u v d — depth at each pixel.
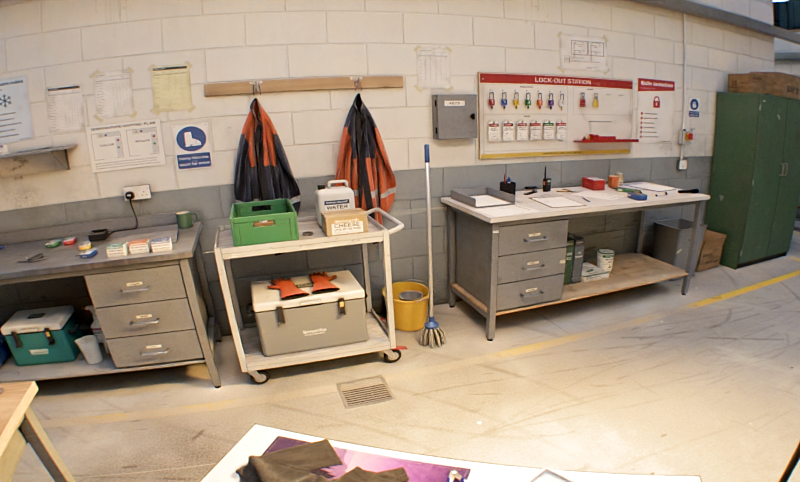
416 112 2.864
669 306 3.141
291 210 2.304
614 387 2.237
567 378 2.357
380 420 2.080
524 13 2.866
